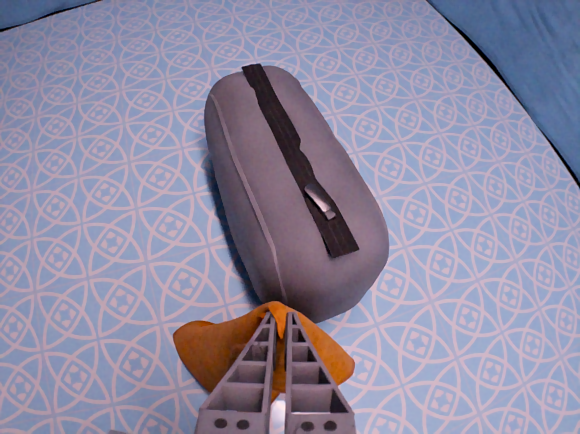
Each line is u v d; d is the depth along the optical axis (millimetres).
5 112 513
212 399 132
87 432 314
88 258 409
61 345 356
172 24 631
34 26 634
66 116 512
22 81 550
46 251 408
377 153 510
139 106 527
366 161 502
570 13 441
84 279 396
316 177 299
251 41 613
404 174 496
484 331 395
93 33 616
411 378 367
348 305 330
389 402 354
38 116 511
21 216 427
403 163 505
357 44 630
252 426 120
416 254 440
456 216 469
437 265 434
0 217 423
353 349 381
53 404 323
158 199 453
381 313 402
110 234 426
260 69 368
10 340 350
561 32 466
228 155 329
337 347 259
